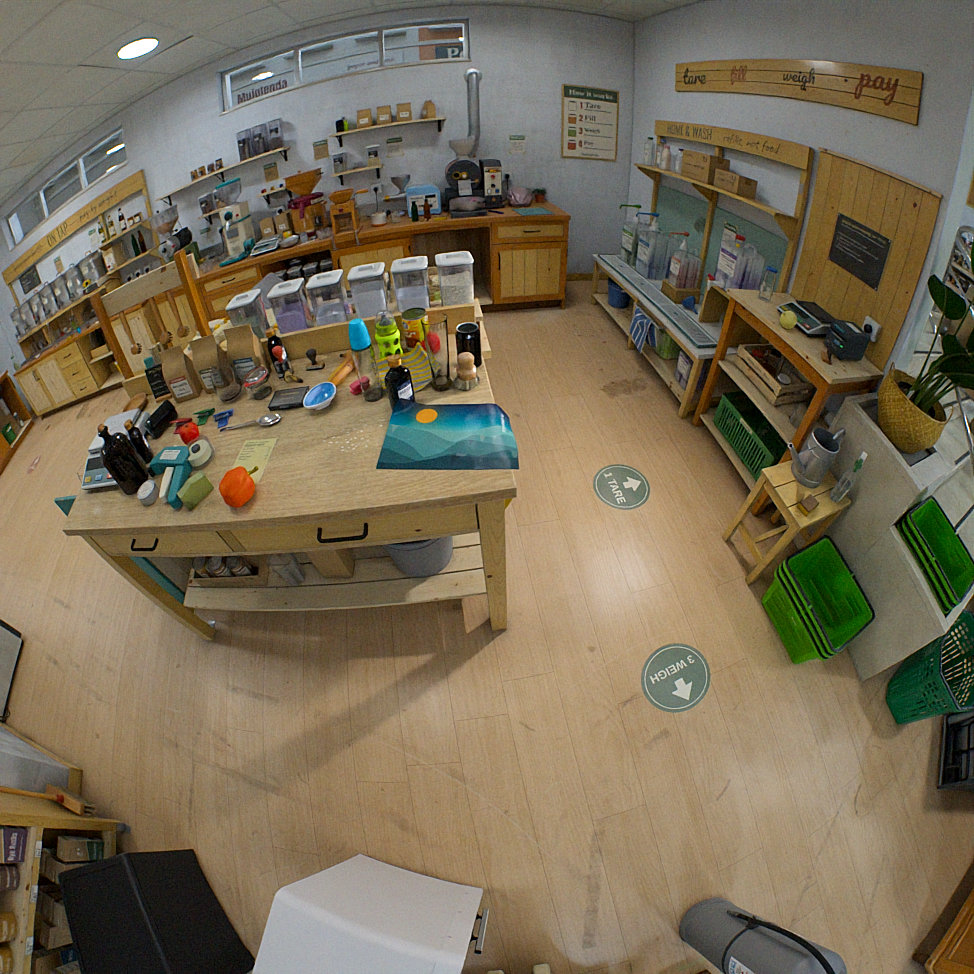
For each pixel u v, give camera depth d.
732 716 1.042
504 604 1.230
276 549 0.845
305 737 1.023
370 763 0.986
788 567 1.176
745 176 1.726
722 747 0.958
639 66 2.209
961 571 0.726
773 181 1.524
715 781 0.861
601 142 2.823
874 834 0.413
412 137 2.589
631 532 1.700
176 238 2.251
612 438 2.138
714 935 0.297
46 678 0.755
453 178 2.634
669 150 2.155
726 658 1.225
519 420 2.255
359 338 0.860
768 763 0.855
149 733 0.829
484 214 2.630
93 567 1.368
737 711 1.052
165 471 0.759
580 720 1.122
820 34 0.665
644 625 1.377
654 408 2.320
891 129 0.653
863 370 1.170
